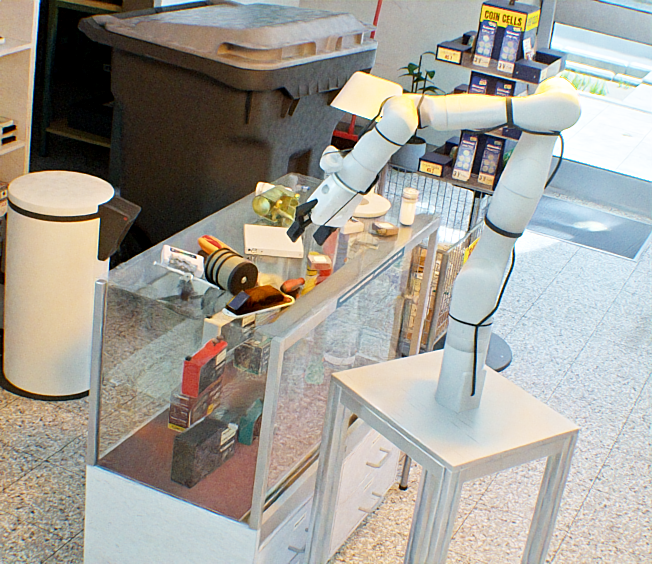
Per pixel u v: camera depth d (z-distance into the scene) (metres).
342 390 2.785
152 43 4.453
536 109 2.425
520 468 4.112
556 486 2.754
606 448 4.302
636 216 6.693
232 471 3.032
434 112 2.462
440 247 4.084
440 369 2.729
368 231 3.679
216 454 3.001
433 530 2.594
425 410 2.703
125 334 4.647
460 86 4.684
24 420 3.987
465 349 2.661
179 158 4.597
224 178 4.554
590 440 4.342
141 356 4.504
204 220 4.625
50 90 6.223
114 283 5.049
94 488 2.984
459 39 6.827
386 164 4.292
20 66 4.584
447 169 4.510
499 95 4.390
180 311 4.839
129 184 4.795
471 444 2.591
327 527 2.953
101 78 7.588
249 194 4.600
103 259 4.005
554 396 4.622
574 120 2.430
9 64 4.604
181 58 4.387
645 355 5.054
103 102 6.396
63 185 4.002
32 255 3.926
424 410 2.703
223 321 3.017
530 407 2.773
